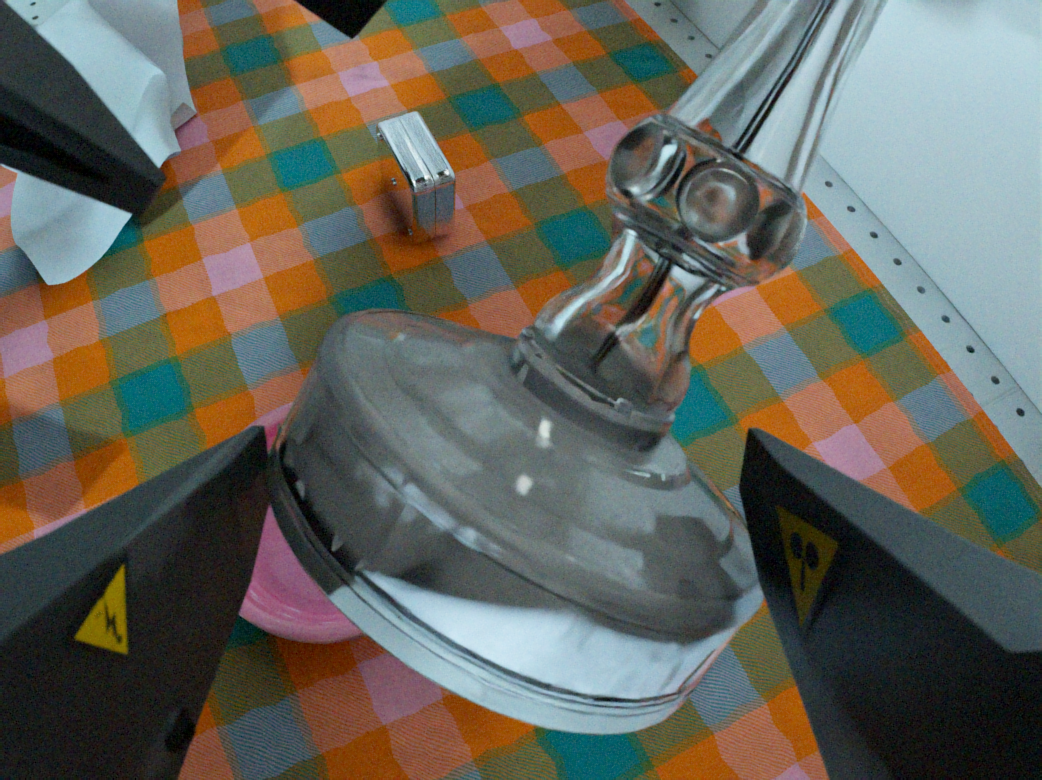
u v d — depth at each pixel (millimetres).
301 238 492
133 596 76
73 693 67
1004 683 57
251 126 542
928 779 67
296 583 374
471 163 530
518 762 346
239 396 434
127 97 493
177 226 494
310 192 512
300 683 359
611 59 594
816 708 89
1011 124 397
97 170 82
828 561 85
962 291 478
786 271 495
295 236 493
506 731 353
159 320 457
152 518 81
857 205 530
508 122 552
